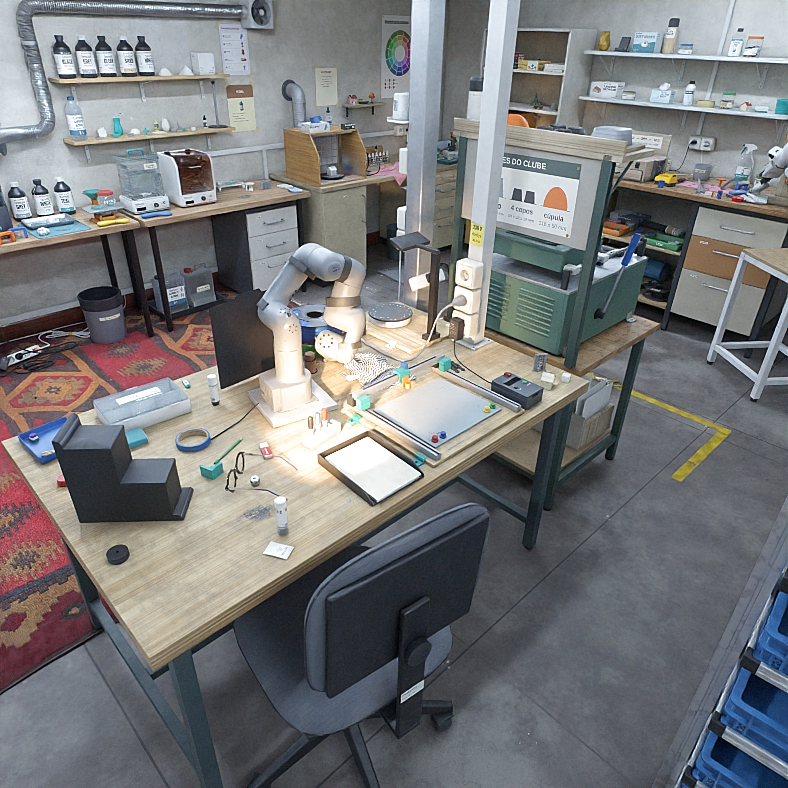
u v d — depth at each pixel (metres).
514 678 1.888
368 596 1.039
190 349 3.740
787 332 4.147
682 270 3.894
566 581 2.226
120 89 3.704
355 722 1.297
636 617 2.095
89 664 1.900
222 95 4.151
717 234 3.669
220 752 1.679
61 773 1.623
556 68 4.398
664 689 1.867
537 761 1.675
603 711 1.802
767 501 2.633
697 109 3.909
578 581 2.228
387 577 1.045
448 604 1.241
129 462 1.374
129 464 1.373
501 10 1.668
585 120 4.687
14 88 3.340
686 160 4.265
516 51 4.890
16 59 3.297
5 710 1.768
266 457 1.590
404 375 1.841
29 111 3.428
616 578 2.243
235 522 1.389
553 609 2.117
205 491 1.479
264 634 1.449
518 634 2.027
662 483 2.724
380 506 1.445
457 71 5.367
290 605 1.516
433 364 1.934
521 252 2.202
